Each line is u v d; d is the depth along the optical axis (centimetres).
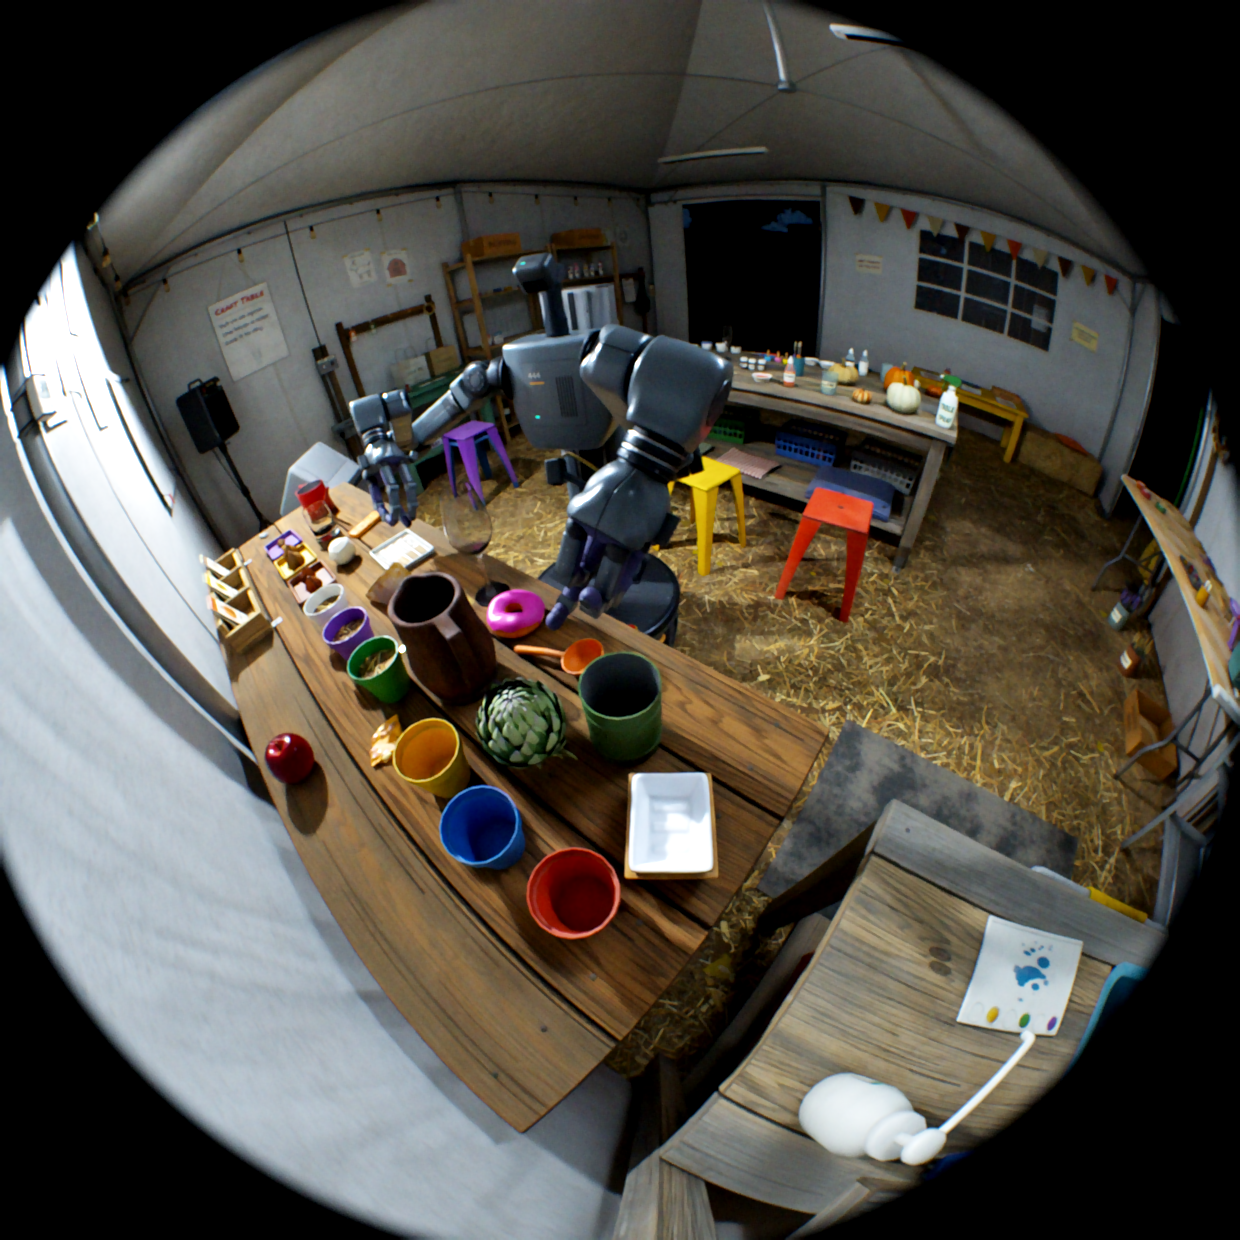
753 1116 23.4
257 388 218.7
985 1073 17.2
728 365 32.2
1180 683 88.4
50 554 26.1
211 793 43.9
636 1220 10.9
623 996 34.1
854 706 143.2
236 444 224.0
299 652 75.9
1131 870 62.2
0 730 9.3
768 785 49.2
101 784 21.4
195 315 157.7
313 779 55.1
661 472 36.5
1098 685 121.4
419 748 53.1
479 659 58.8
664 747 55.2
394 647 65.1
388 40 57.5
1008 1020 20.9
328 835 48.6
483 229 280.3
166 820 29.2
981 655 148.4
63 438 35.0
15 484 17.6
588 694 52.9
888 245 271.5
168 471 148.0
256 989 22.4
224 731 63.9
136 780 27.9
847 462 239.1
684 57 137.5
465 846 44.6
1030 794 102.2
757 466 236.9
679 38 113.2
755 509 242.8
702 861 40.2
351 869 45.2
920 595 178.5
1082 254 126.3
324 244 198.6
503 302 334.8
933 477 156.1
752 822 46.1
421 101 116.4
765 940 94.4
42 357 21.7
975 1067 18.6
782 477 228.9
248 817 50.0
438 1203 9.9
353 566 95.8
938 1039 23.7
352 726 61.9
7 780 8.2
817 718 142.3
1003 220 170.5
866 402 161.8
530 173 258.0
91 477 47.8
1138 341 122.5
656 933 38.6
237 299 174.0
